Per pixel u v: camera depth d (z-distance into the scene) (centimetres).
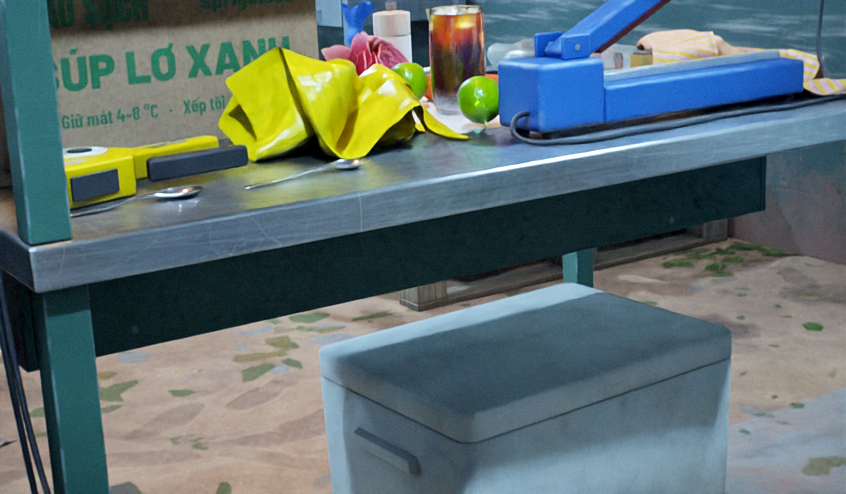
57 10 141.1
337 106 137.2
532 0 493.5
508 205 163.4
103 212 117.9
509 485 166.6
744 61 163.4
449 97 163.6
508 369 175.9
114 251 109.7
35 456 113.1
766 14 397.7
